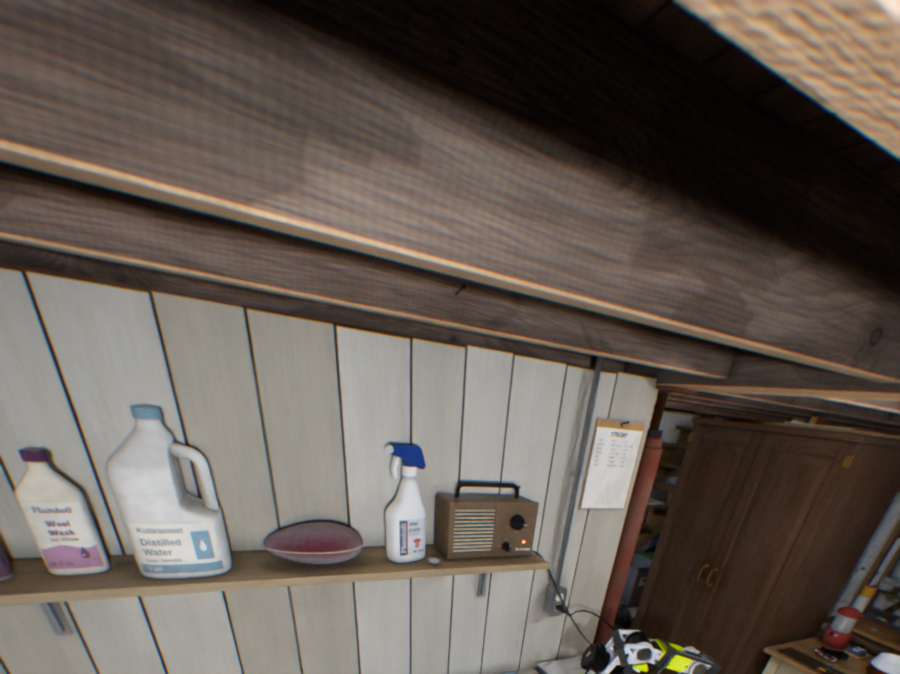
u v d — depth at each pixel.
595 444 1.326
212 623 1.114
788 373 0.996
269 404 0.936
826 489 1.966
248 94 0.327
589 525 1.482
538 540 1.432
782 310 0.628
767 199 0.536
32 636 0.963
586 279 0.494
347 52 0.336
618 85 0.418
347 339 0.937
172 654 1.110
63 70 0.289
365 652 1.354
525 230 0.445
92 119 0.303
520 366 1.120
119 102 0.305
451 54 0.360
